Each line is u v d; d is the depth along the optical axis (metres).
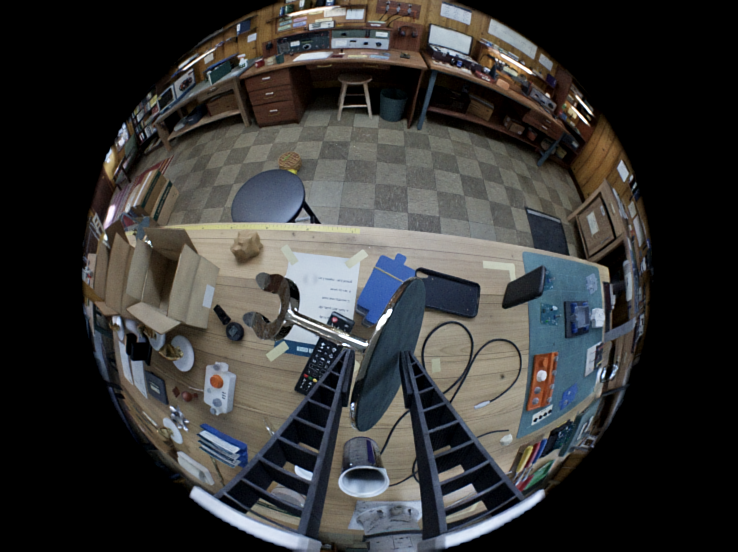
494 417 0.404
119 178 1.293
